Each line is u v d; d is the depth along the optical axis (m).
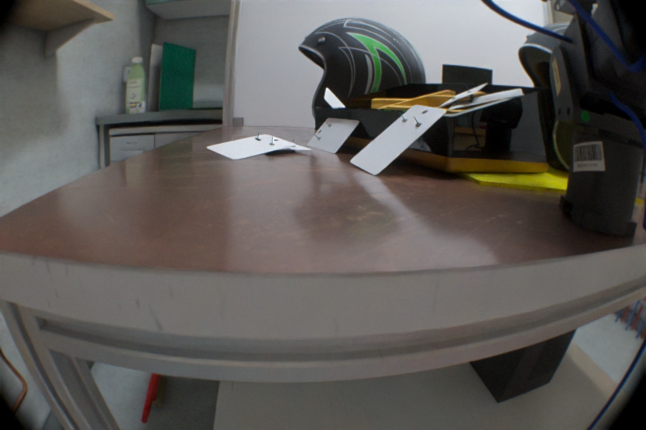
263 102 0.975
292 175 0.248
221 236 0.125
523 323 0.144
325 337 0.108
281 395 0.761
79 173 1.000
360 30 0.566
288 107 0.988
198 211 0.153
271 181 0.224
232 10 0.853
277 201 0.177
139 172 0.241
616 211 0.140
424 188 0.231
